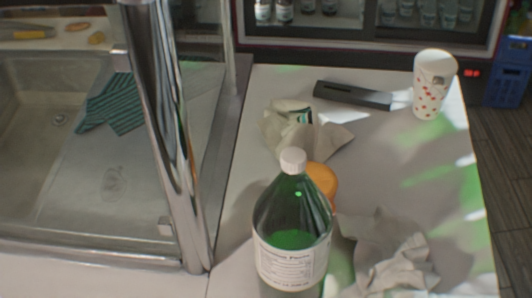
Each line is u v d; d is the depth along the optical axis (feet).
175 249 3.084
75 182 3.453
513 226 6.737
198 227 2.654
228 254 3.055
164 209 3.289
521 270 6.263
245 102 3.956
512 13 7.297
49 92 4.720
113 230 3.182
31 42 4.627
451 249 3.028
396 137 3.672
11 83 4.628
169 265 3.009
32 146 4.451
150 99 2.041
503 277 6.214
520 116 8.198
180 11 9.813
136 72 1.974
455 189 3.338
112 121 3.832
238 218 3.232
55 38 4.648
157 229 3.185
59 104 4.800
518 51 7.541
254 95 4.008
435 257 2.996
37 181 4.171
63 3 1.818
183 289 2.900
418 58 3.547
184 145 2.257
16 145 4.465
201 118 3.849
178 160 2.287
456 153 3.554
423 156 3.543
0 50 4.570
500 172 7.396
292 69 4.214
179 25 10.024
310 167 3.114
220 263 3.014
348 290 2.873
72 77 4.567
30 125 4.638
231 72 3.851
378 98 3.858
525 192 7.124
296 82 4.102
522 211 6.899
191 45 9.670
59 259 3.036
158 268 2.995
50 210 3.292
